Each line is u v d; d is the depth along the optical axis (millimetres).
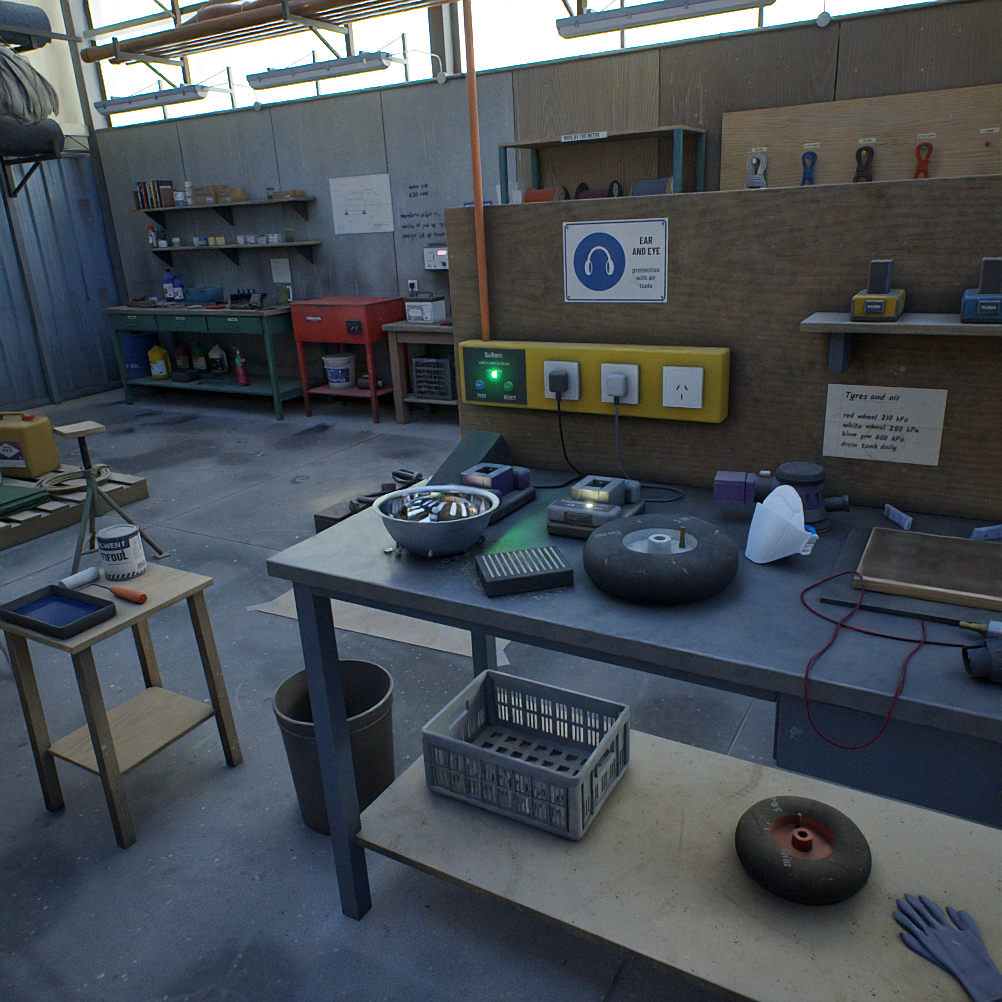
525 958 1750
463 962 1749
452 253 1957
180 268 7714
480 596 1369
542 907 1595
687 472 1835
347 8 5569
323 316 6320
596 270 1791
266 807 2247
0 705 2810
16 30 6284
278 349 7418
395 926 1847
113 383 8373
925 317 1455
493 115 5703
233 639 3174
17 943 1857
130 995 1715
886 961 1444
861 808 1806
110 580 2261
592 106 5347
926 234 1464
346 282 6797
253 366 7644
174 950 1816
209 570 3828
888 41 4451
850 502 1678
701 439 1794
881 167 4634
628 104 5231
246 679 2888
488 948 1779
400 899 1919
